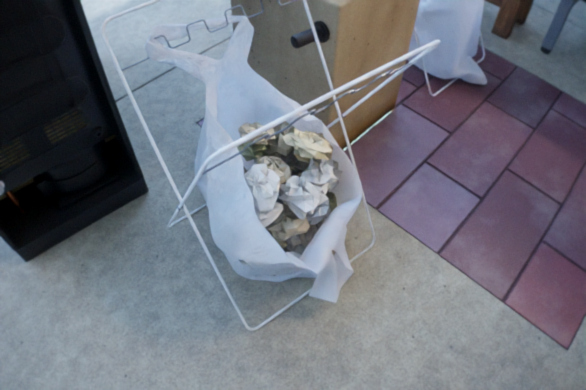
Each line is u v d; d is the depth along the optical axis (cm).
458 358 75.4
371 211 95.6
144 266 86.5
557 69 131.0
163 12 146.5
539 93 122.8
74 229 89.8
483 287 84.5
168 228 92.2
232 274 85.9
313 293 76.9
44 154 74.8
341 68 82.9
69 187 86.3
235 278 85.4
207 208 95.6
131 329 78.2
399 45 96.0
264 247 65.8
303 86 90.7
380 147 107.3
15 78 62.0
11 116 65.6
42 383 70.8
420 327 79.3
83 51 67.3
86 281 84.0
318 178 71.0
